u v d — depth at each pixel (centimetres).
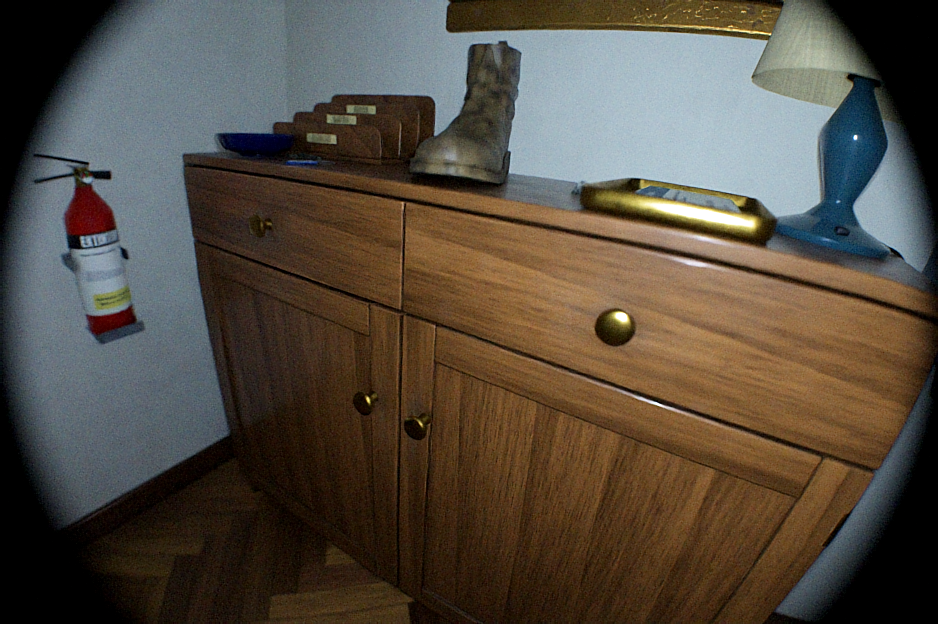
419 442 56.4
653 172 61.3
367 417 61.5
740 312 31.5
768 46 34.9
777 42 33.1
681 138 57.9
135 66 65.7
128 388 81.5
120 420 81.2
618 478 42.8
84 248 61.5
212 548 83.7
